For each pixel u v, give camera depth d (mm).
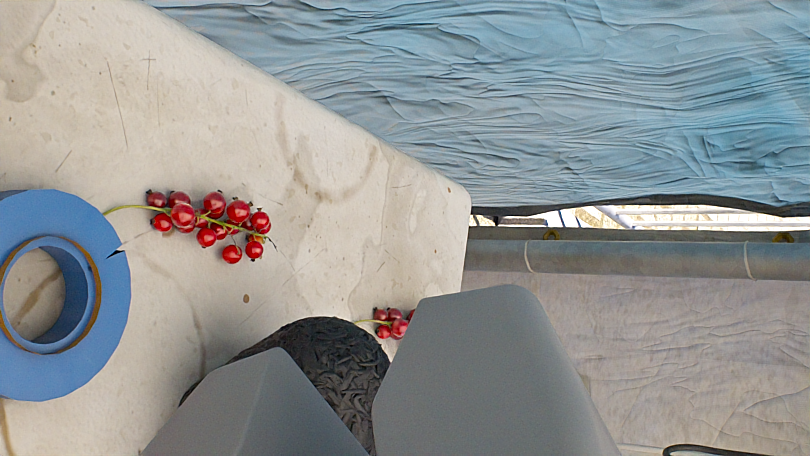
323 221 475
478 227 1351
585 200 1229
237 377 150
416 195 544
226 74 418
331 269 480
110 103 367
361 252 501
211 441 137
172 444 141
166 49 390
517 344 127
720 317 1153
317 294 471
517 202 1302
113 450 370
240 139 426
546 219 2124
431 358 131
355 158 496
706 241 1194
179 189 396
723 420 1117
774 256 1076
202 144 407
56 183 347
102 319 346
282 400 149
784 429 1082
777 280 1130
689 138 974
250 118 431
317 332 376
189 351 402
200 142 406
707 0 678
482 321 134
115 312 350
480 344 130
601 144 1020
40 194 324
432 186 558
